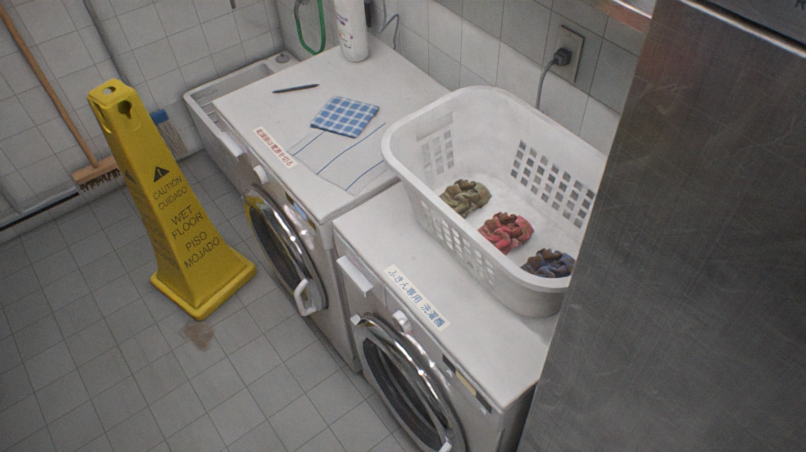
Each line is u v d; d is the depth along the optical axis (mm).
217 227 2535
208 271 2198
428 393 1352
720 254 544
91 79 2332
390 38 1973
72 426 1981
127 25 2294
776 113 436
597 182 1232
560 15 1324
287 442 1924
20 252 2479
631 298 682
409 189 1275
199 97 2589
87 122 2427
